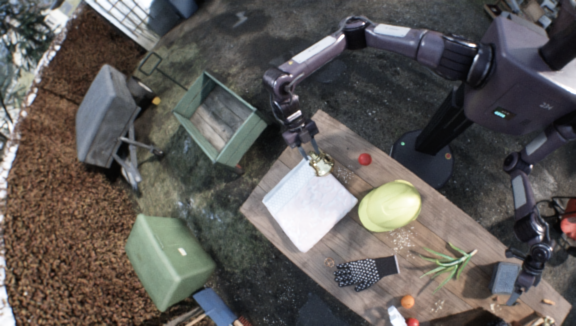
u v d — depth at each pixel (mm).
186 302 1606
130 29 2002
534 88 296
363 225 851
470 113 499
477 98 434
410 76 1792
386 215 693
